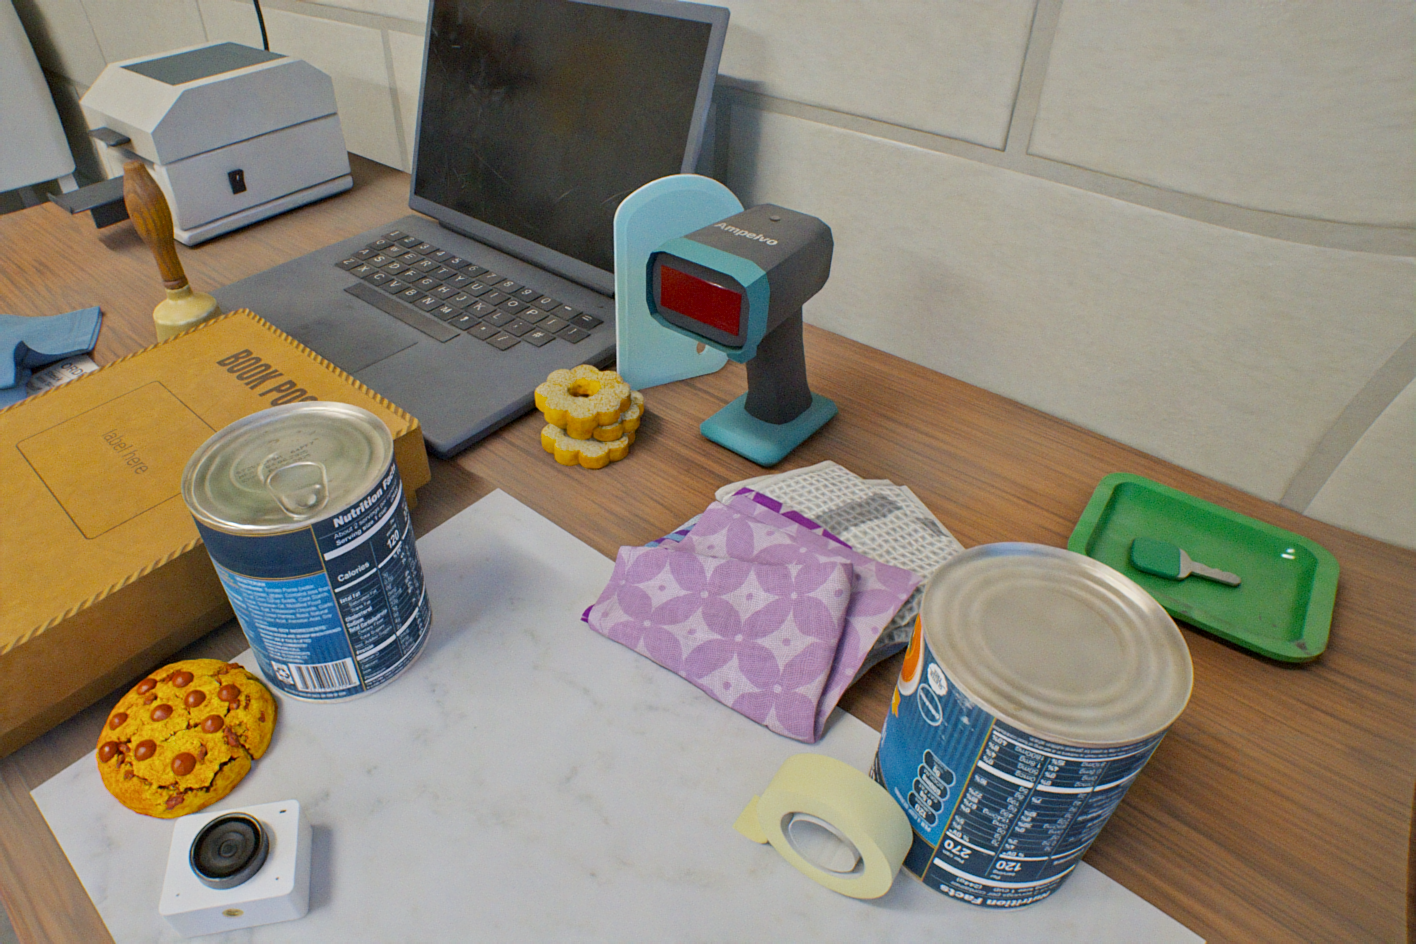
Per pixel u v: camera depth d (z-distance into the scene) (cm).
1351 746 37.6
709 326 44.7
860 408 58.4
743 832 34.9
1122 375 54.8
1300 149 43.2
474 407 56.6
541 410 54.4
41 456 46.1
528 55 68.0
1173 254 49.2
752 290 41.6
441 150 77.0
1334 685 40.0
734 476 53.0
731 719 39.2
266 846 32.2
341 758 38.0
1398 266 43.3
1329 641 42.0
